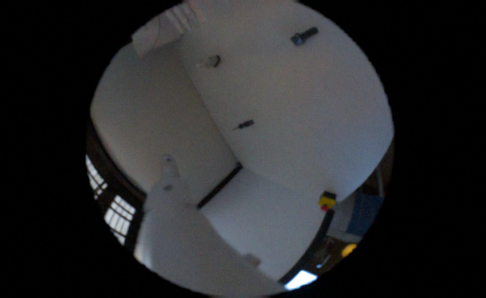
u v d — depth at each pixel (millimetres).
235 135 511
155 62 225
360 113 55
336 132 123
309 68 92
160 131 384
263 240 266
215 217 482
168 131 419
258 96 232
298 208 333
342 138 115
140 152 305
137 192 254
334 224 188
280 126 250
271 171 482
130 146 253
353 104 62
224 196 626
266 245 236
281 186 503
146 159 336
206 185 642
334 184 182
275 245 220
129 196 1182
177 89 395
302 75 113
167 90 355
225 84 283
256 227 346
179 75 372
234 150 696
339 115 100
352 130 86
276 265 120
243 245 270
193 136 532
